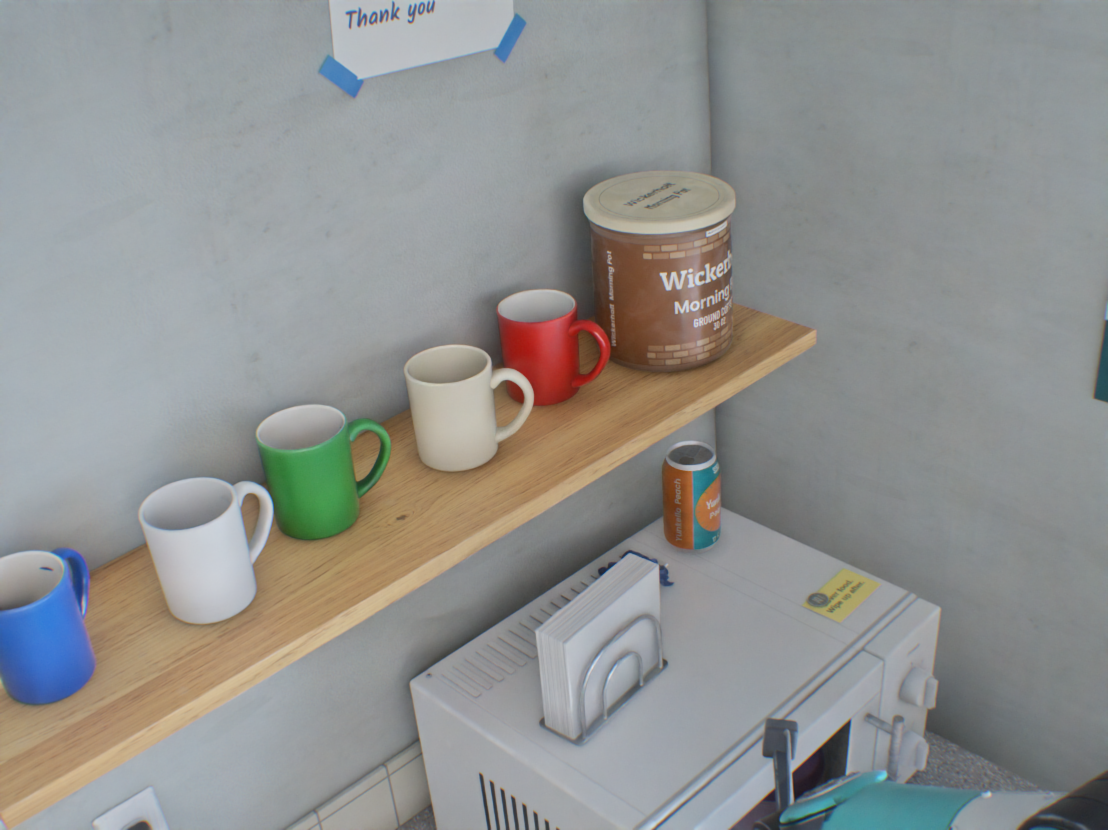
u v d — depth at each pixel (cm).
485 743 126.0
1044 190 121.8
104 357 104.4
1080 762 146.7
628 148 141.6
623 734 123.7
